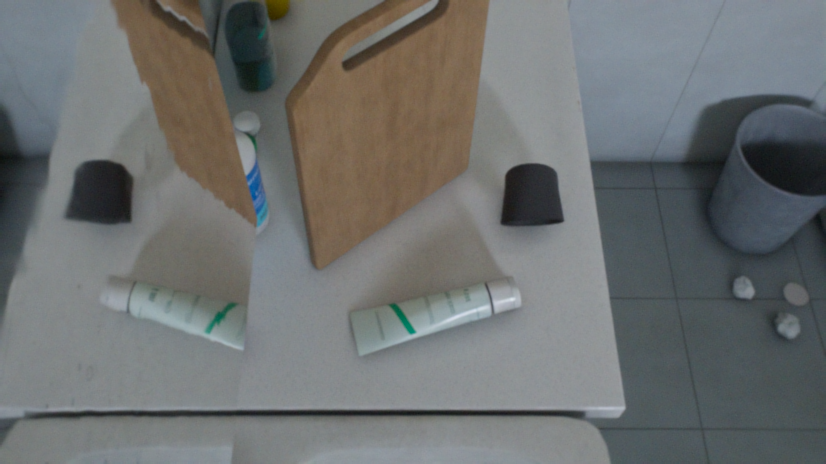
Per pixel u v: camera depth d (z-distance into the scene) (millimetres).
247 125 997
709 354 1785
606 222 1954
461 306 862
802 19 1640
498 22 1123
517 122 1034
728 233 1892
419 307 869
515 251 937
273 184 977
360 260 926
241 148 834
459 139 920
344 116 733
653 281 1875
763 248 1885
